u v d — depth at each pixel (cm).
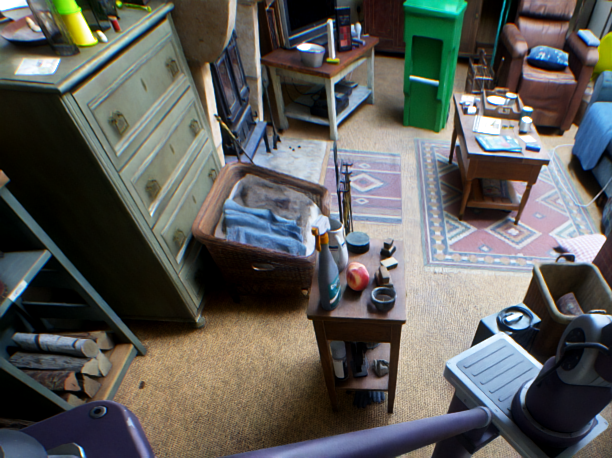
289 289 207.4
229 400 165.0
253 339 185.4
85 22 112.8
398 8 401.5
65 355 144.9
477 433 49.2
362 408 168.3
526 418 47.8
